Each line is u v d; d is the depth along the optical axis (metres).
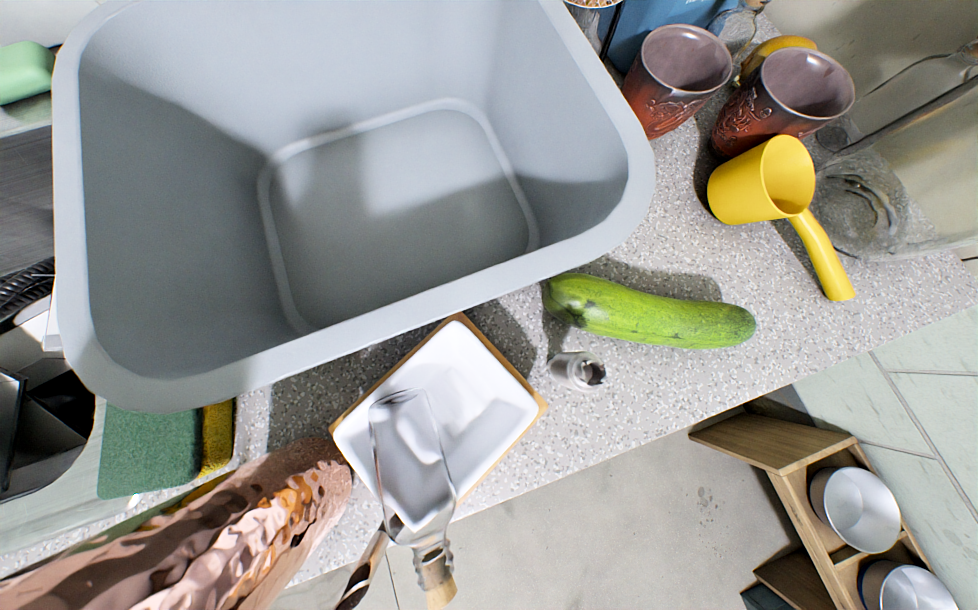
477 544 0.958
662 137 0.273
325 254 0.236
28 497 0.194
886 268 0.242
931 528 0.665
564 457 0.205
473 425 0.189
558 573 0.939
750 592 0.919
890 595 0.680
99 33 0.152
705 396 0.216
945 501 0.628
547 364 0.219
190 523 0.103
